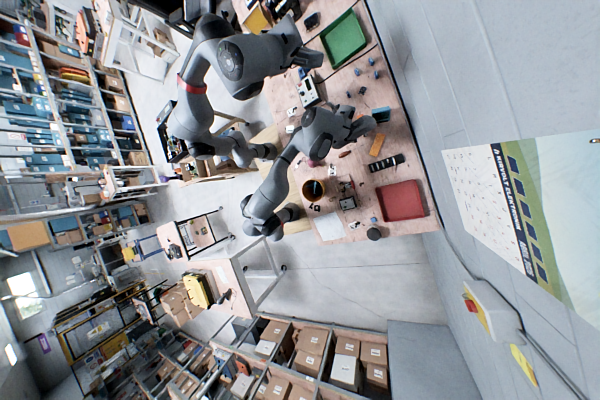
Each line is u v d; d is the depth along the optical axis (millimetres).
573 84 145
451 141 404
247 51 284
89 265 6499
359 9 683
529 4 156
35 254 5455
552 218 206
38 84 2521
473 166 343
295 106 918
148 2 1296
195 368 3613
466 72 274
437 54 335
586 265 181
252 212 530
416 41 398
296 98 905
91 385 4161
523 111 201
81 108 3051
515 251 295
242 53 280
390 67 678
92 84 3155
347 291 1858
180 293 3310
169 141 1432
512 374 461
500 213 305
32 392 4400
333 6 728
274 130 1200
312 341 1912
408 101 612
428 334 1405
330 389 1363
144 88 3282
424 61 396
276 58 345
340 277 1867
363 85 736
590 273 179
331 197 919
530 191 226
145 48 2983
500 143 252
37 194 5889
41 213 3006
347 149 827
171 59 2561
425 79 424
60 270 5862
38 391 4782
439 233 796
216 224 2890
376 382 1413
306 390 1490
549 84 164
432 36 331
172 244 2055
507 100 220
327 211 948
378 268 1632
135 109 3679
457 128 359
